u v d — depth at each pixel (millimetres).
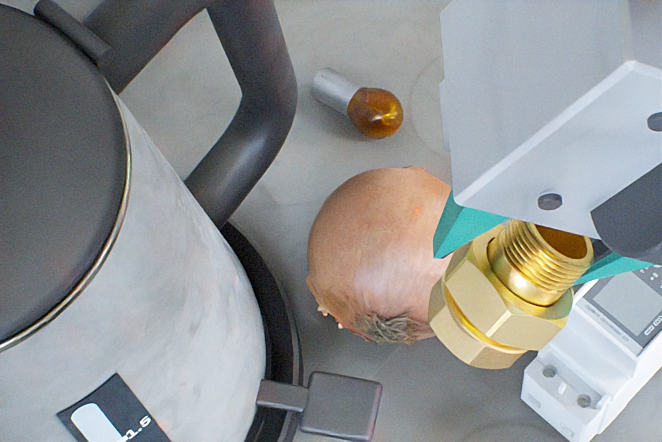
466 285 435
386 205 575
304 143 669
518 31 346
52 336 425
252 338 571
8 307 409
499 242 436
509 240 432
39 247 414
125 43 457
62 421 464
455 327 444
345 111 660
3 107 427
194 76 683
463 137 359
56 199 418
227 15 501
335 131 671
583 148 336
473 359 445
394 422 621
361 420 580
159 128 674
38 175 420
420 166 663
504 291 431
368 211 575
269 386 586
